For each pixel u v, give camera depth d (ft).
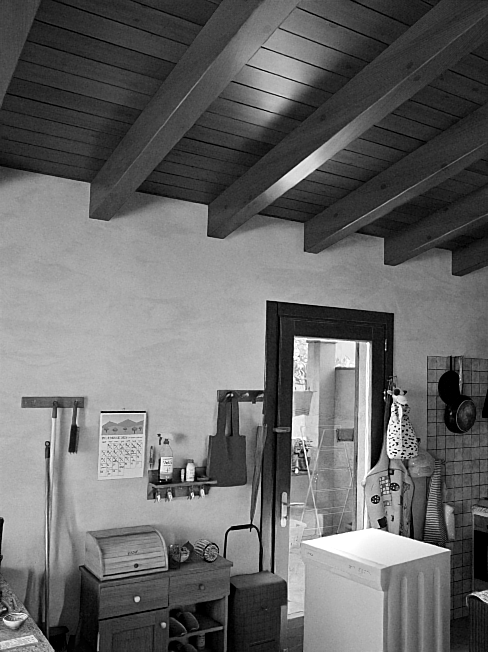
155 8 7.632
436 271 16.457
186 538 12.285
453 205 13.742
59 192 11.284
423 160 11.269
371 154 11.469
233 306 13.108
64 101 9.206
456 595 16.238
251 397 13.165
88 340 11.436
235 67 7.810
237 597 11.700
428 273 16.292
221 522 12.713
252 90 9.333
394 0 7.825
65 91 8.987
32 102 9.154
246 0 7.082
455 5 7.686
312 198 13.019
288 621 13.415
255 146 10.866
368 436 14.912
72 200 11.403
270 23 7.125
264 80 9.135
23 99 9.070
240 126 10.228
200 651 11.766
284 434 13.568
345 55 8.754
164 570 10.937
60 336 11.171
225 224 12.345
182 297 12.489
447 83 9.582
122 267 11.851
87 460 11.321
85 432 11.326
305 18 7.991
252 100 9.573
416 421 15.801
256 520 13.157
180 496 12.209
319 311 14.263
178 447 12.287
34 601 10.721
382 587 10.913
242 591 11.591
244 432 13.104
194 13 7.748
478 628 10.425
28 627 7.977
